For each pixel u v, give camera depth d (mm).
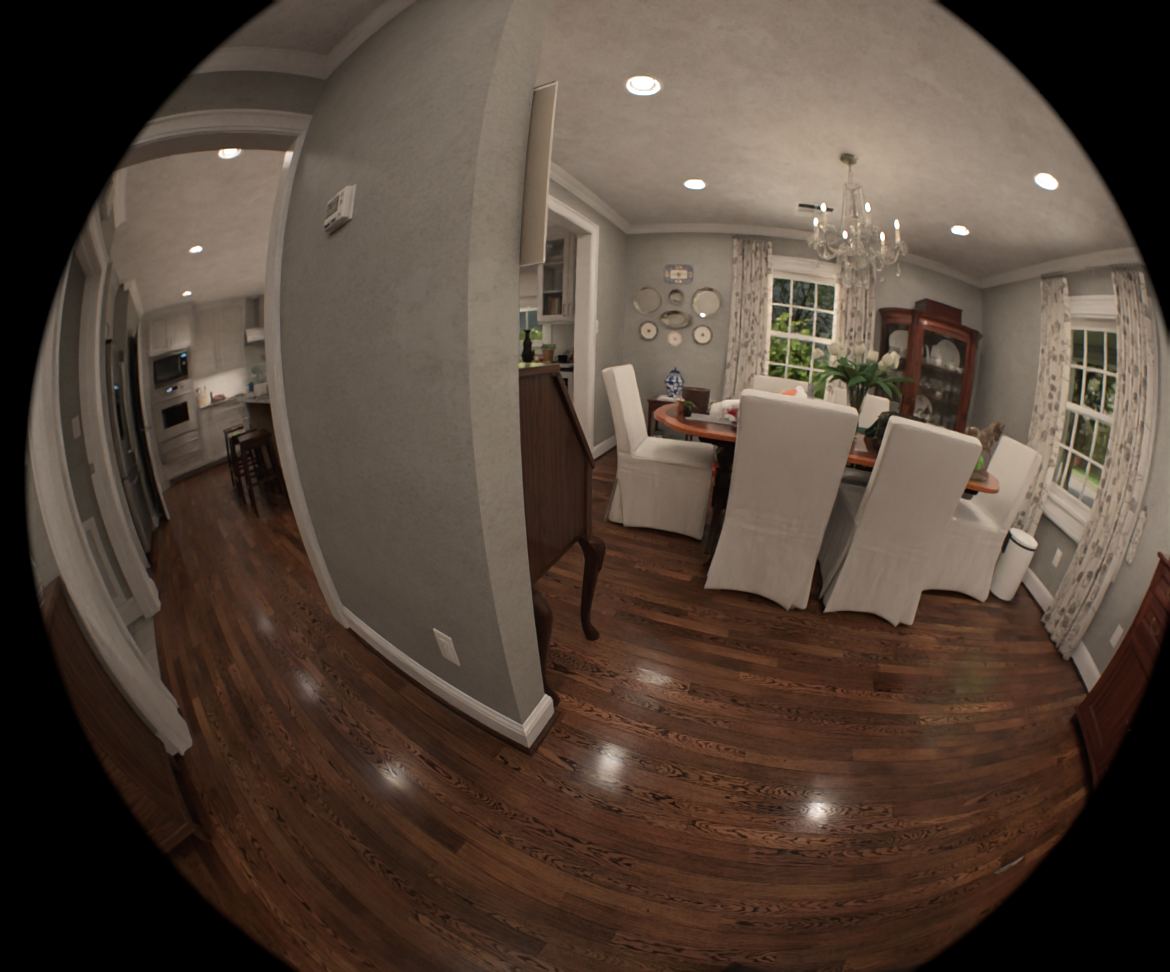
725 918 347
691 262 3139
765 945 229
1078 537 734
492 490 624
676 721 1004
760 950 217
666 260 3227
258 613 1146
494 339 550
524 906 400
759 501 1454
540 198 501
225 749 462
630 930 345
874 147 925
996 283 1555
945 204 1065
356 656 1111
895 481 1138
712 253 3024
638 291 3434
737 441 1379
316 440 834
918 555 1198
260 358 3766
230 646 892
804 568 1439
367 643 1171
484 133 369
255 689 771
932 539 1143
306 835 374
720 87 872
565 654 1290
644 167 1847
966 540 1292
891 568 1277
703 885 460
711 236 2959
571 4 402
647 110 1156
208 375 2779
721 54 635
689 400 1922
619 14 463
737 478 1459
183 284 1455
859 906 235
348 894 261
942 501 1054
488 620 710
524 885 462
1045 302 878
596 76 881
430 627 853
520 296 3923
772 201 2073
